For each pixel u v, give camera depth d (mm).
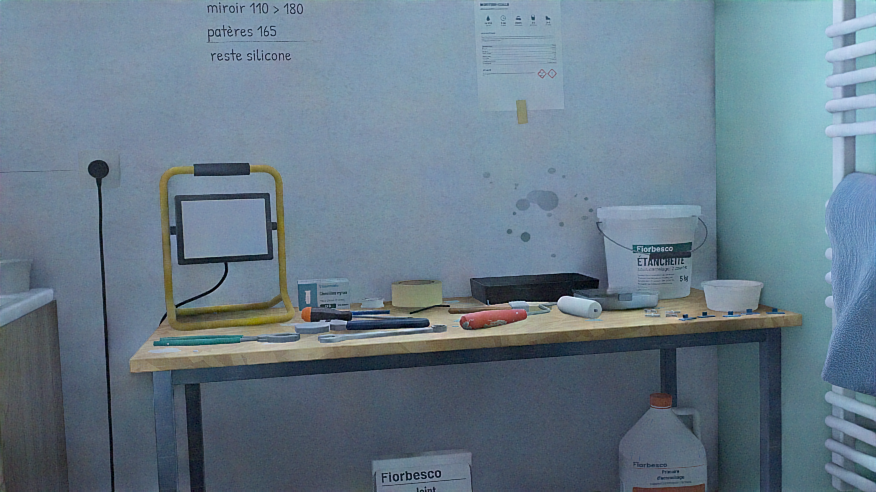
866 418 1539
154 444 1880
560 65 1996
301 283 1811
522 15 1970
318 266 1922
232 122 1865
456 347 1448
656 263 1795
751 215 1941
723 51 2028
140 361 1351
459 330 1515
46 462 1689
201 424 1825
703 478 1847
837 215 1414
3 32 1766
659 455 1829
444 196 1966
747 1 1916
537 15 1977
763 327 1555
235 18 1852
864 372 1300
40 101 1789
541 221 2014
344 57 1902
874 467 1415
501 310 1541
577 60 2004
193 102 1847
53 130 1797
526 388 2035
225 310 1828
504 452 2035
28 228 1801
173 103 1839
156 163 1841
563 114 2007
